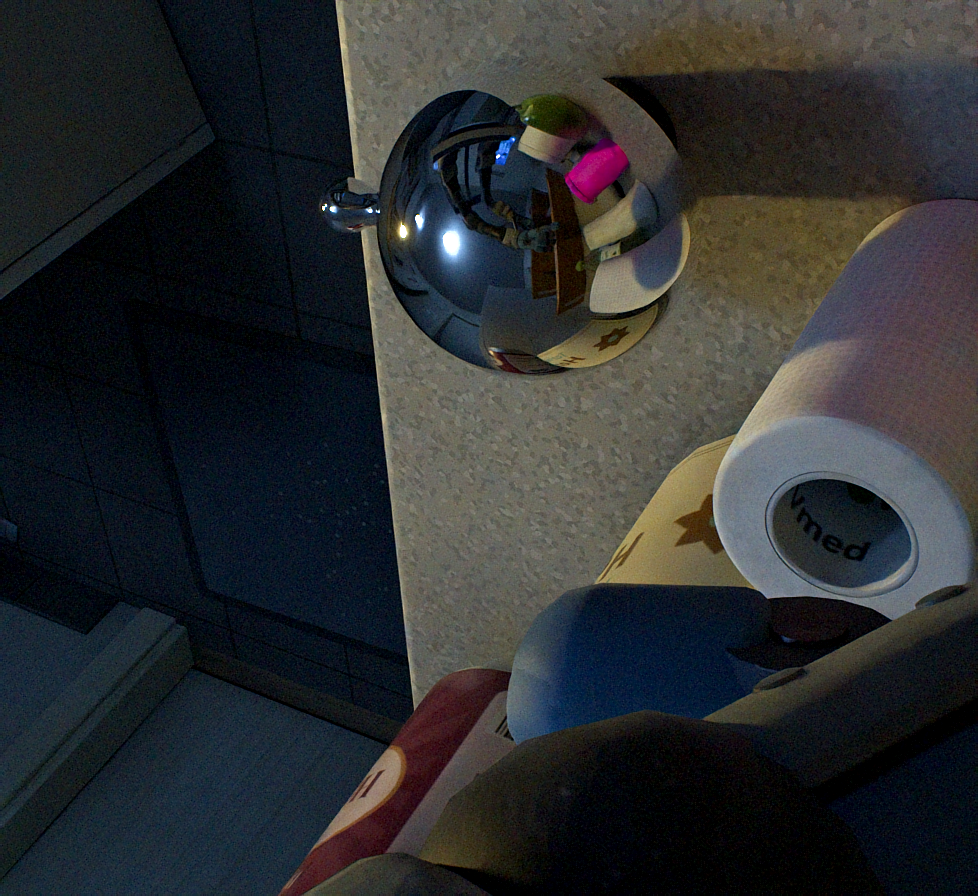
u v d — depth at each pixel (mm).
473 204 256
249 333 1782
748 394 328
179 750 2171
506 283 258
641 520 317
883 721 54
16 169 1411
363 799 385
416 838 366
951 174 274
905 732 53
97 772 2151
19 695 2168
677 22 284
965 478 226
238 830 2054
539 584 400
